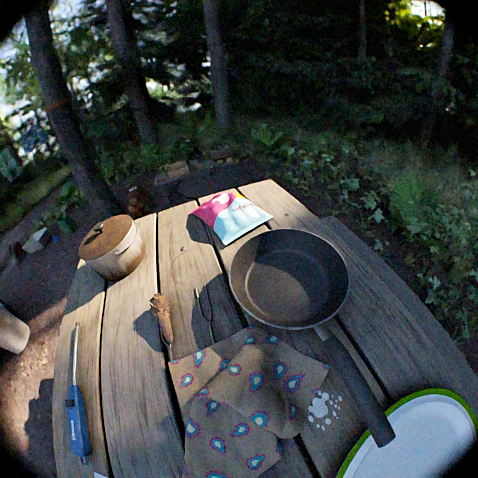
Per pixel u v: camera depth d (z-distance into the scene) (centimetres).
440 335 35.2
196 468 11.1
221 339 25.4
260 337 23.5
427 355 16.2
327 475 9.2
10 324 71.7
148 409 17.6
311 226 41.5
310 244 33.9
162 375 21.5
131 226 35.5
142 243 40.7
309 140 316.3
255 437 14.0
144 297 32.1
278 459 11.7
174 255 39.7
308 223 42.4
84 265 40.7
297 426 13.8
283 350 22.8
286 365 21.2
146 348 24.7
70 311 30.0
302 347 22.9
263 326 26.2
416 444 7.4
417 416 10.2
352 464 8.7
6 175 104.7
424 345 17.5
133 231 36.5
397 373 16.3
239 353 21.1
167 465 11.7
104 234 33.3
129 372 21.6
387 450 8.8
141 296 32.3
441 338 34.4
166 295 32.1
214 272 35.0
